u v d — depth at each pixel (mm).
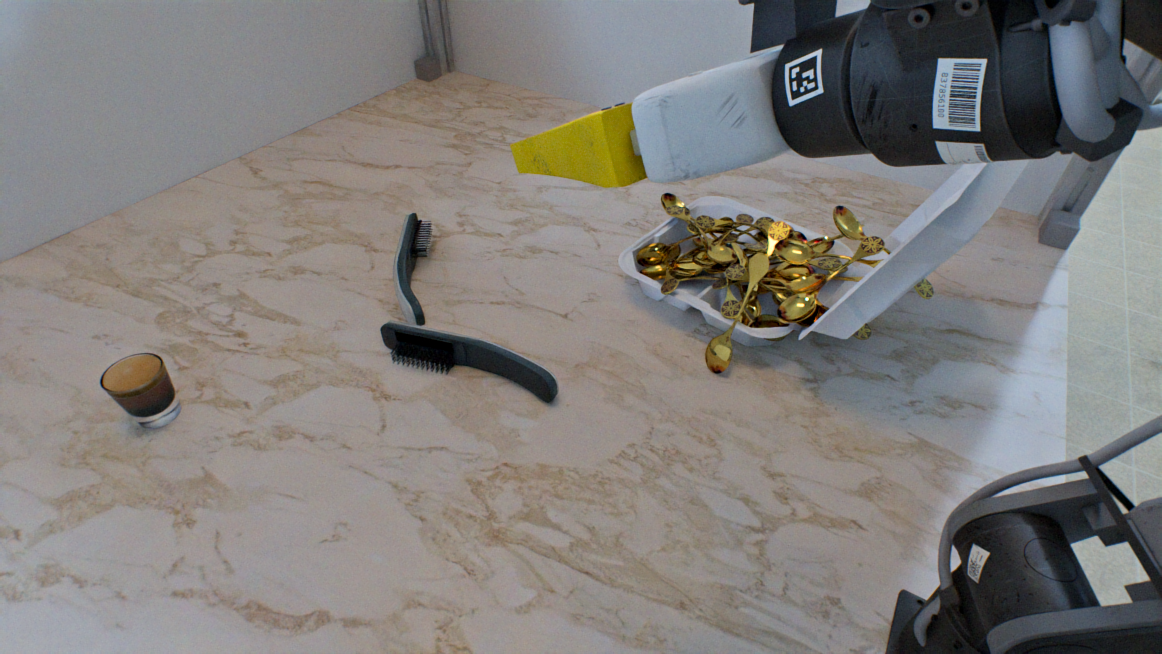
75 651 445
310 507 534
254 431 595
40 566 491
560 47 1160
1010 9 157
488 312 731
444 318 722
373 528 520
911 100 181
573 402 628
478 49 1260
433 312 730
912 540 519
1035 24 152
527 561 500
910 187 971
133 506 532
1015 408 630
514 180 970
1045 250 845
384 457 574
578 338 699
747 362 674
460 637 455
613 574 493
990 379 660
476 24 1228
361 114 1149
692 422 611
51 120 784
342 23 1094
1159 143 2740
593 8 1083
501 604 474
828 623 467
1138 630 305
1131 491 1385
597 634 458
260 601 473
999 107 165
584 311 735
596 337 701
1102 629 310
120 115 848
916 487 558
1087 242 2138
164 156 916
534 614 469
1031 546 351
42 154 789
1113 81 153
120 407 615
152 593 477
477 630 459
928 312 742
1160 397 1600
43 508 530
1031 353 691
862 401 634
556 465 570
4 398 621
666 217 895
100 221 866
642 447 587
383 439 590
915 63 176
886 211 916
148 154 896
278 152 1030
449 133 1094
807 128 221
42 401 619
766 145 229
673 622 466
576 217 891
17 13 721
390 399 627
